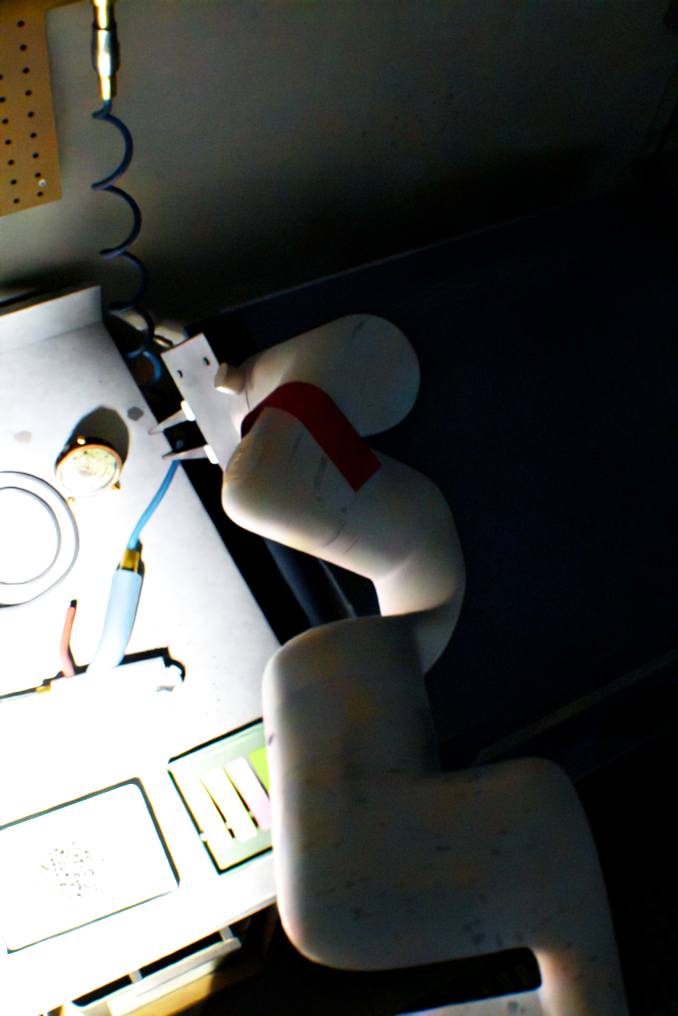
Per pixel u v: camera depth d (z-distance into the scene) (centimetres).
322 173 133.9
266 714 55.9
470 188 150.6
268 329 126.8
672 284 138.5
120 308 123.7
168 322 142.6
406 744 51.6
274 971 177.4
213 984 163.2
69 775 100.6
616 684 125.2
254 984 175.9
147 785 101.0
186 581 112.6
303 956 179.2
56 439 119.9
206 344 78.5
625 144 159.5
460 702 105.1
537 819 46.7
